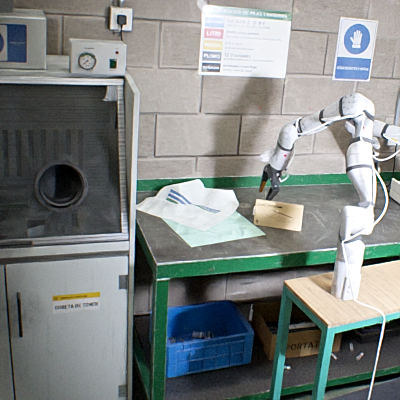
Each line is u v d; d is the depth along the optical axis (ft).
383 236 8.550
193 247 7.520
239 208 8.897
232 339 8.650
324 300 6.933
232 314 9.331
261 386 8.474
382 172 10.767
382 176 10.797
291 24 9.162
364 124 7.244
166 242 7.557
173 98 8.809
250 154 9.628
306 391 9.511
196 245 7.576
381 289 7.338
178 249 7.418
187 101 8.913
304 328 9.770
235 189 9.619
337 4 9.357
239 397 8.235
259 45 9.048
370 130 7.183
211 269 7.337
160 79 8.630
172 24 8.441
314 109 9.813
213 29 8.685
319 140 10.053
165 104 8.792
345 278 6.898
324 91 9.775
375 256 8.336
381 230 8.747
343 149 10.303
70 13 7.841
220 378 8.531
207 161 9.368
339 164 10.385
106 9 8.009
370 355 9.499
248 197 9.358
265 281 10.583
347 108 7.142
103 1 7.957
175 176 9.228
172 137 8.996
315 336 9.248
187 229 7.988
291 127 7.752
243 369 8.792
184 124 9.004
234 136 9.400
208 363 8.609
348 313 6.723
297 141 9.888
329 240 8.208
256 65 9.140
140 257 9.452
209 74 8.893
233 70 9.022
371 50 9.862
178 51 8.601
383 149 10.653
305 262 7.880
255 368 8.849
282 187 9.966
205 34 8.665
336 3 9.344
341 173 10.415
